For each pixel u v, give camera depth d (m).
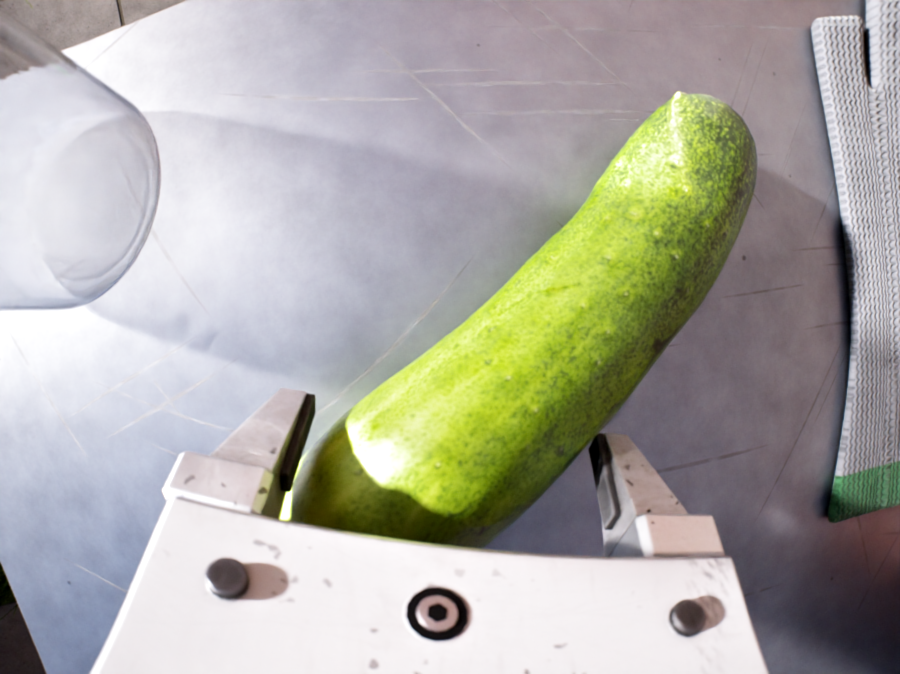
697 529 0.091
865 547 0.161
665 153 0.112
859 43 0.142
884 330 0.149
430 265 0.145
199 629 0.054
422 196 0.143
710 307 0.150
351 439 0.111
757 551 0.157
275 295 0.143
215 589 0.058
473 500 0.102
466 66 0.141
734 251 0.149
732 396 0.152
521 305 0.114
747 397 0.152
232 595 0.058
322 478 0.108
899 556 0.162
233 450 0.095
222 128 0.139
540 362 0.106
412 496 0.101
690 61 0.145
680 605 0.064
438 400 0.107
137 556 0.145
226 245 0.141
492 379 0.106
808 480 0.156
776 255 0.150
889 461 0.152
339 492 0.105
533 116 0.143
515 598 0.066
